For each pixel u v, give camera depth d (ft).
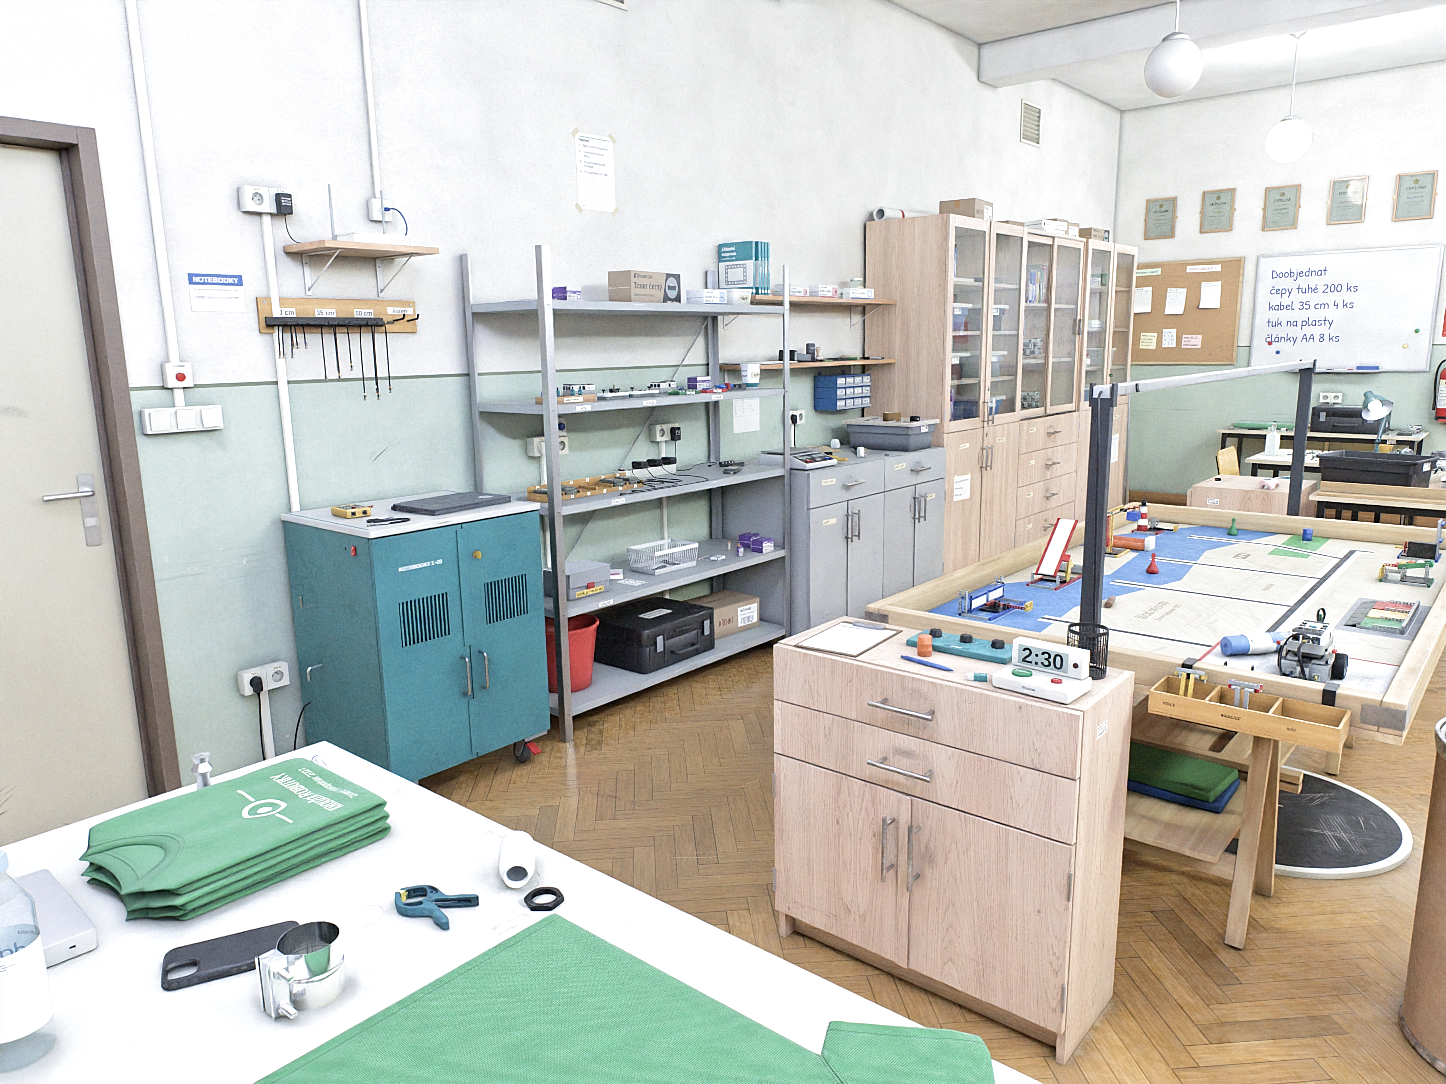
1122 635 8.273
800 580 15.250
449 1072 3.313
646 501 14.890
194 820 4.756
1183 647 7.928
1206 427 27.319
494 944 4.042
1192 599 9.358
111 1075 3.346
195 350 9.790
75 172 8.969
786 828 7.774
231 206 9.892
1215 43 18.674
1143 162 27.277
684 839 9.685
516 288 12.638
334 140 10.614
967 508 19.128
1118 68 23.046
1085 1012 6.822
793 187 16.726
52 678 9.487
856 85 17.773
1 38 8.337
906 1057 3.346
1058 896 6.352
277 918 4.253
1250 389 26.467
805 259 17.212
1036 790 6.333
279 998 3.612
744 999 3.678
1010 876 6.554
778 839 7.848
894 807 7.072
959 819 6.738
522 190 12.536
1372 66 23.245
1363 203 24.180
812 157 17.031
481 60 11.870
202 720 10.254
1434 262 23.472
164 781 10.017
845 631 7.805
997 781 6.503
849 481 15.655
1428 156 23.264
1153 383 7.536
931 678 6.757
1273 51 21.868
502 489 12.832
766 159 16.105
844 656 7.228
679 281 13.609
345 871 4.626
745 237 15.929
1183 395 27.570
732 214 15.627
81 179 8.905
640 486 13.131
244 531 10.361
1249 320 26.221
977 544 19.644
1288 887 8.669
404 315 11.179
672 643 13.646
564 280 13.215
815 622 15.377
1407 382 24.221
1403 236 23.812
